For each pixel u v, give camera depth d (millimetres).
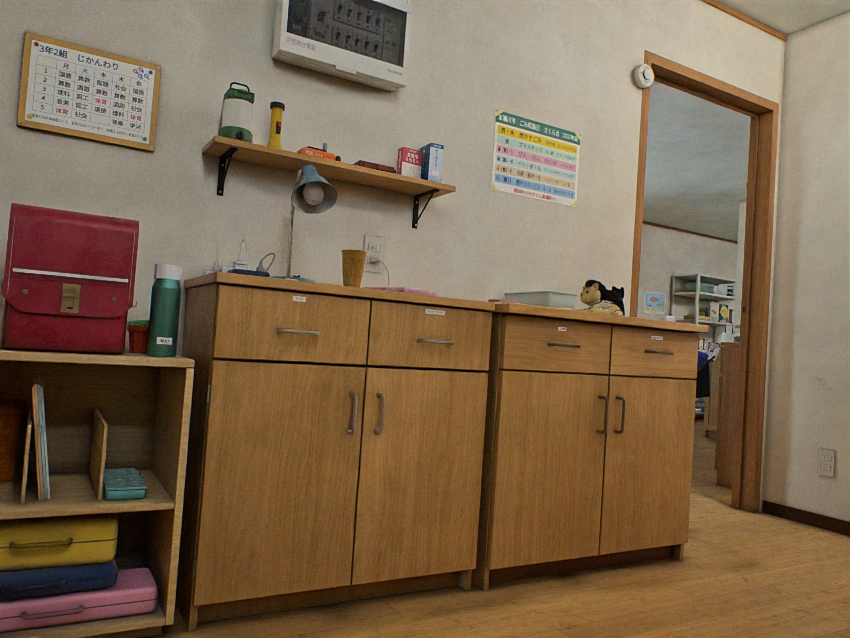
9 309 1490
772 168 3562
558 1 2812
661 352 2417
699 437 6875
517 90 2703
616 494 2362
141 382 1986
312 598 1885
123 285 1600
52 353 1505
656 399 2465
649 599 2123
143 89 1981
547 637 1787
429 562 2001
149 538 1924
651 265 8796
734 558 2639
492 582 2164
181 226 2050
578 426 2272
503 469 2112
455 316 2046
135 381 1977
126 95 1958
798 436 3387
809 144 3457
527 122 2728
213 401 1682
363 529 1891
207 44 2089
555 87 2804
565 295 2418
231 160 2127
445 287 2531
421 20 2477
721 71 3351
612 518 2353
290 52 2120
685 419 2546
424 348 1991
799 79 3532
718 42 3339
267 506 1752
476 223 2603
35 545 1510
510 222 2686
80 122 1897
